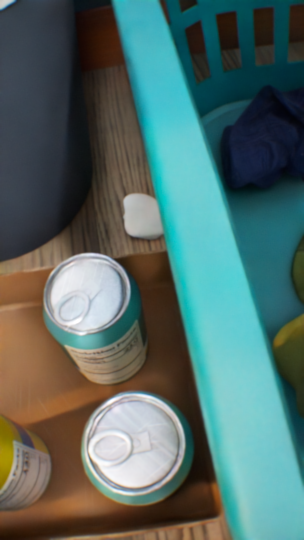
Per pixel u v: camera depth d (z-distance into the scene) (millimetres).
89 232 464
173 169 153
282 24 454
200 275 135
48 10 279
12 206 381
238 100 525
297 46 583
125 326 294
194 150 157
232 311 129
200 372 127
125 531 287
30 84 301
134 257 382
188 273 137
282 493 106
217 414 119
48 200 408
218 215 144
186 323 144
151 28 190
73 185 432
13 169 347
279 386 120
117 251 452
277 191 469
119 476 245
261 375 121
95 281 301
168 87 172
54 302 296
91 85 565
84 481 353
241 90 515
